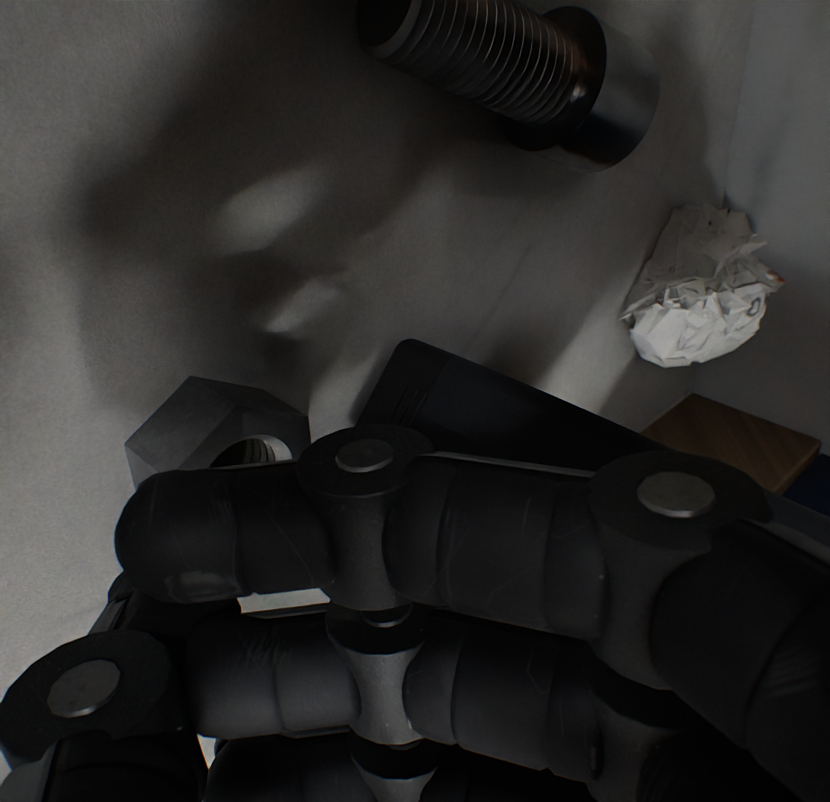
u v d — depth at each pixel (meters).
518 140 0.169
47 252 0.118
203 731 0.095
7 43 0.104
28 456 0.128
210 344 0.145
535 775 0.100
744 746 0.066
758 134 0.264
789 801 0.070
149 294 0.133
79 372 0.129
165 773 0.082
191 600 0.086
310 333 0.162
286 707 0.094
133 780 0.078
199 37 0.122
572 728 0.084
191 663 0.094
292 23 0.133
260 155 0.138
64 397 0.129
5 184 0.110
